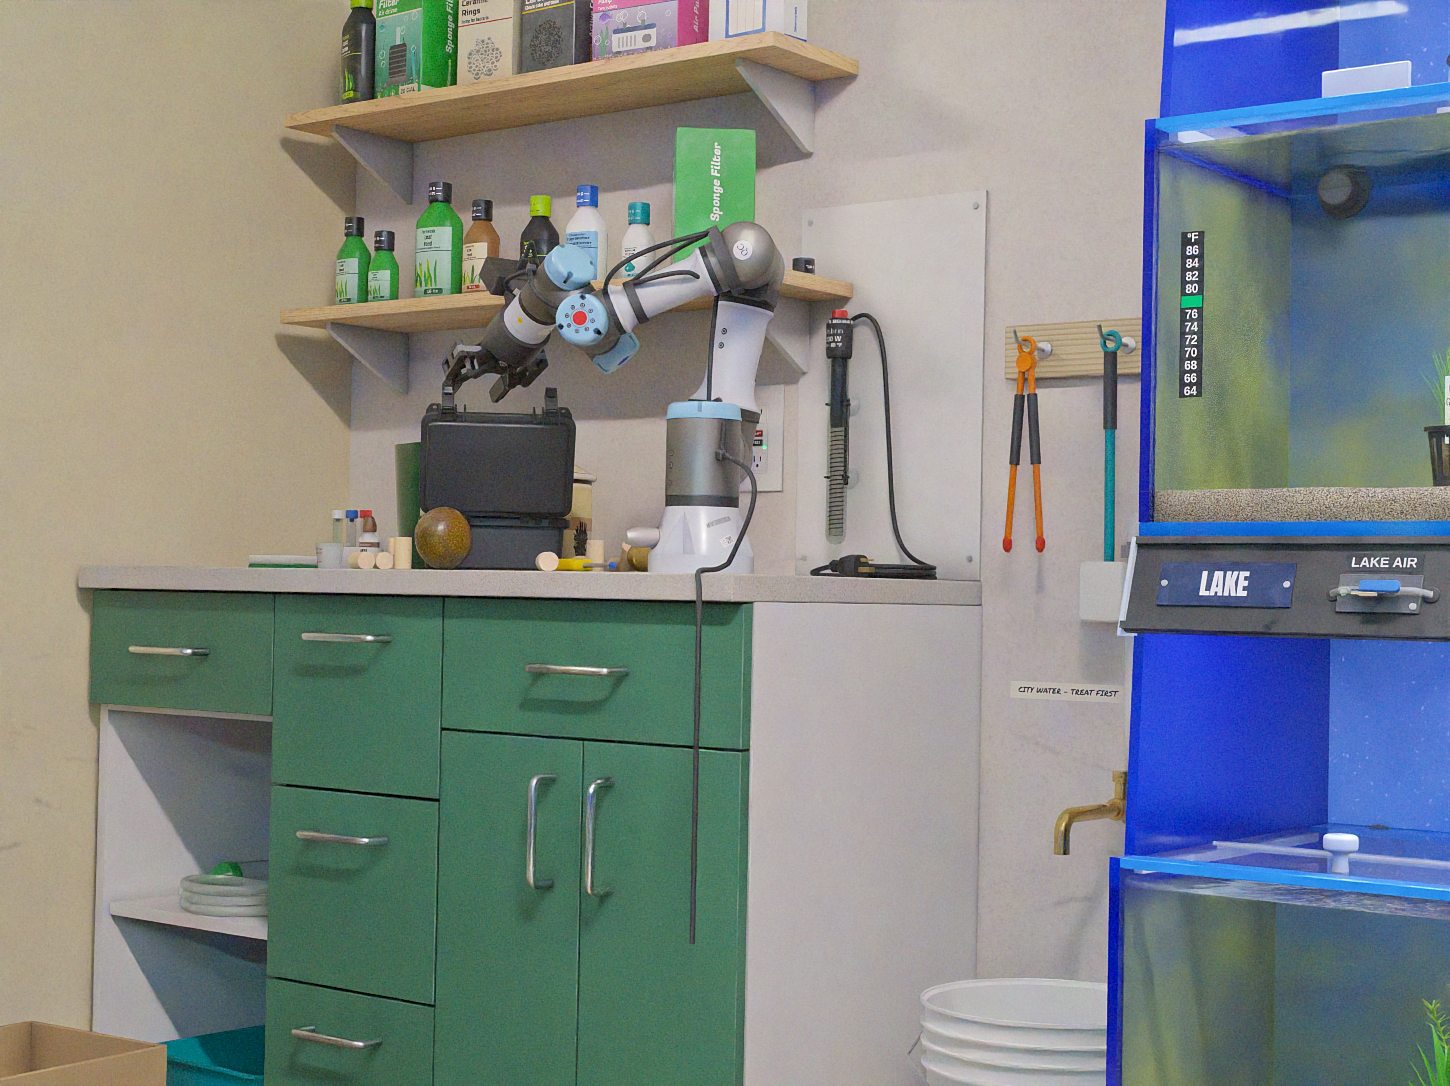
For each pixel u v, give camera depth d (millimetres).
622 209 3360
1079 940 2855
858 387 3081
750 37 2966
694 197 3085
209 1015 3425
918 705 2829
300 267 3622
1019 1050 2500
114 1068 2957
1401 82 1713
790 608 2611
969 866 2928
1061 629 2884
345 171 3699
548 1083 2702
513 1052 2738
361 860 2911
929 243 3017
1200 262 1770
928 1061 2619
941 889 2874
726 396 2786
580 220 3221
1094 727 2850
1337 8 2092
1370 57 2076
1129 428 2833
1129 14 2850
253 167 3544
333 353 3679
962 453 2976
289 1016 2987
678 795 2592
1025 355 2845
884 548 3047
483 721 2785
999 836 2931
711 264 2706
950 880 2891
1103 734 2842
